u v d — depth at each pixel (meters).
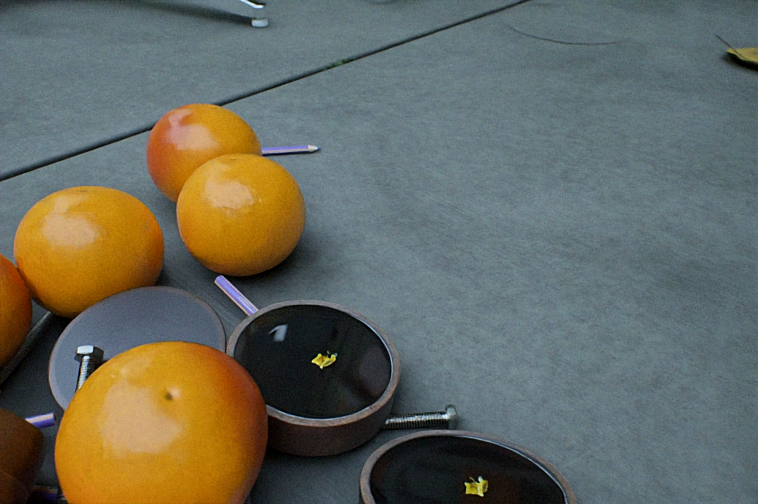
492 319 0.357
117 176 0.474
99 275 0.307
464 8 0.867
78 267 0.303
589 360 0.333
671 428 0.299
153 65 0.660
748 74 0.689
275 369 0.279
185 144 0.389
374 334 0.308
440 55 0.710
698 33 0.805
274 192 0.344
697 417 0.304
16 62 0.656
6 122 0.542
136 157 0.498
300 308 0.314
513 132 0.555
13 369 0.311
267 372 0.277
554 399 0.311
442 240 0.418
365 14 0.831
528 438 0.292
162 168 0.396
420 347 0.337
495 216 0.444
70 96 0.590
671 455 0.286
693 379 0.324
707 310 0.369
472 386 0.316
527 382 0.319
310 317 0.310
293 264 0.393
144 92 0.602
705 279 0.392
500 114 0.585
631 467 0.281
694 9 0.897
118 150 0.507
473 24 0.809
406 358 0.331
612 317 0.361
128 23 0.771
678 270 0.399
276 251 0.353
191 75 0.641
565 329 0.352
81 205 0.312
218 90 0.611
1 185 0.458
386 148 0.523
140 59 0.673
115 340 0.296
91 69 0.646
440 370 0.324
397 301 0.367
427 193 0.466
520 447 0.261
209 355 0.232
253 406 0.229
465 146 0.530
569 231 0.431
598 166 0.508
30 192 0.452
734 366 0.333
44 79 0.621
